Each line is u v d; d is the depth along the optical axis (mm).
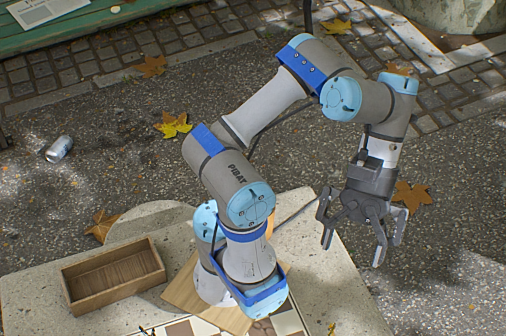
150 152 2701
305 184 2522
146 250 1440
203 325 1314
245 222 976
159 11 3344
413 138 2645
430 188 2461
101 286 1388
